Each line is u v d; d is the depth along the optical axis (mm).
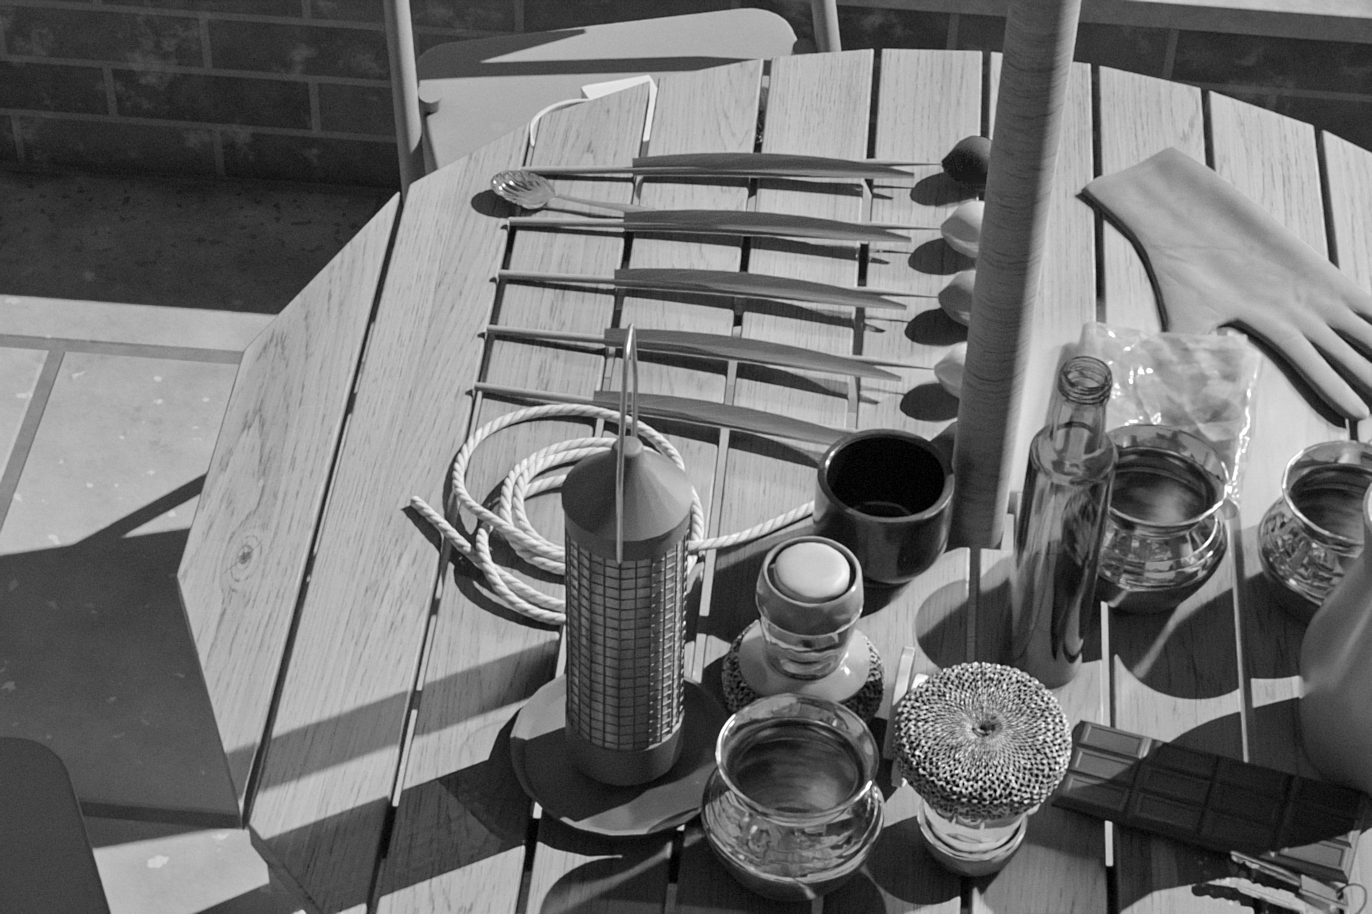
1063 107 1564
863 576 1731
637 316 1932
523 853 1606
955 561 1774
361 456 1829
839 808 1519
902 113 2099
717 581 1758
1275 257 1981
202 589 1743
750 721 1568
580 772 1642
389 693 1687
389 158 3121
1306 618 1726
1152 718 1686
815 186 2036
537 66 2572
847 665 1661
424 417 1857
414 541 1776
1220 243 1995
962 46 2948
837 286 1926
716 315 1934
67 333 2978
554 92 2545
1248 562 1779
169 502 2804
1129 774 1642
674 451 1822
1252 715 1690
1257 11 2870
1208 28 2889
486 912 1574
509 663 1706
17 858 1924
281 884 1654
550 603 1732
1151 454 1739
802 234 1983
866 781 1532
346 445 1836
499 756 1654
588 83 2556
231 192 3149
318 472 1818
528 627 1727
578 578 1516
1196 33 2909
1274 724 1684
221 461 1823
